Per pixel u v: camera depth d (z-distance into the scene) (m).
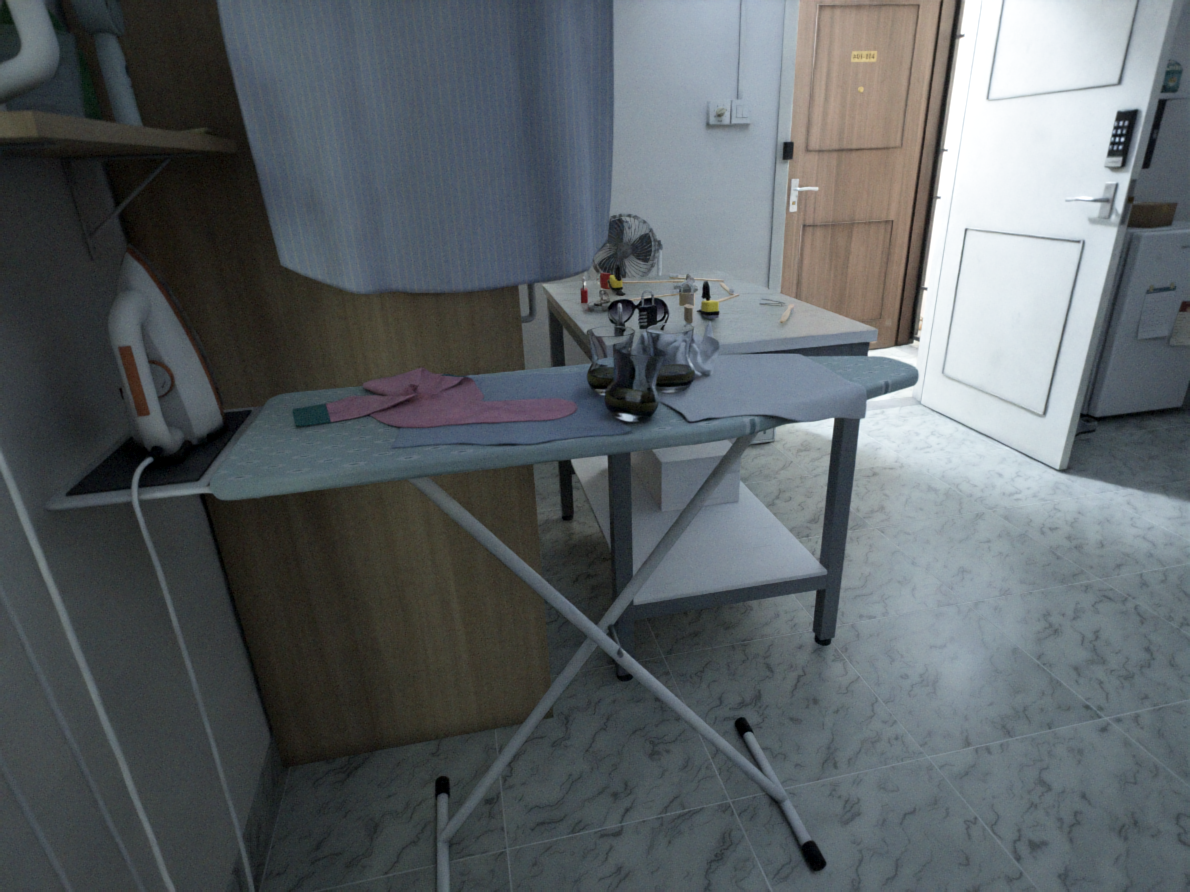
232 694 1.272
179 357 0.852
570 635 1.860
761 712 1.575
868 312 4.286
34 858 0.702
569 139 0.920
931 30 3.729
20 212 0.805
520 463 0.815
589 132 0.960
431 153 0.908
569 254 0.973
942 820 1.304
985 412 2.994
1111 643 1.743
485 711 1.538
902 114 3.867
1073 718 1.521
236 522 1.257
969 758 1.433
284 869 1.266
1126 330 2.912
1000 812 1.315
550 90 0.898
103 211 1.003
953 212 3.043
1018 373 2.792
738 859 1.248
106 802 0.837
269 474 0.766
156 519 1.054
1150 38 2.133
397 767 1.472
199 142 0.854
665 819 1.330
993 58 2.726
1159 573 2.015
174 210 1.054
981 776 1.391
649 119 2.666
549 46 0.878
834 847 1.262
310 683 1.417
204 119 1.018
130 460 0.846
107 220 0.945
